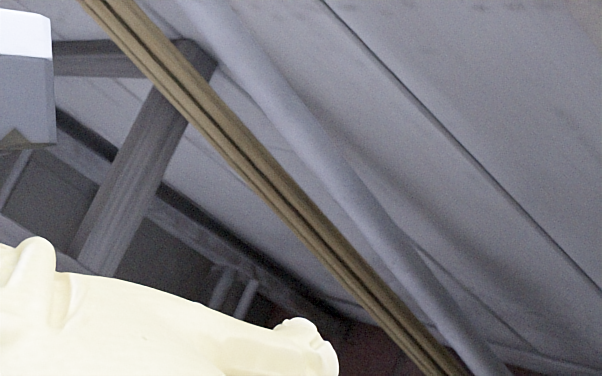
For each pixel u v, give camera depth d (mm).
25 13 102
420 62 655
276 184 781
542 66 588
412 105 721
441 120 721
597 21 479
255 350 102
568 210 758
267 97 575
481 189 802
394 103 733
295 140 596
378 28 641
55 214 1331
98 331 86
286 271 1426
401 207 935
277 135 919
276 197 785
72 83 1085
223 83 864
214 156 1077
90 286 94
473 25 583
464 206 855
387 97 729
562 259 858
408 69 673
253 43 561
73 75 987
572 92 598
